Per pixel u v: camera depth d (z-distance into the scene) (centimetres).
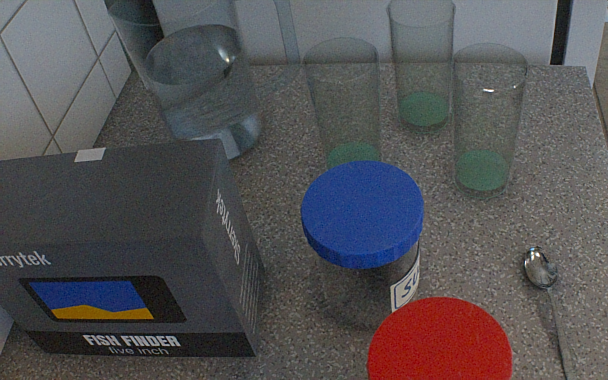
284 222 61.2
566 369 46.2
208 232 40.5
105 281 44.1
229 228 45.9
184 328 48.8
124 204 42.1
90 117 72.6
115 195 42.9
